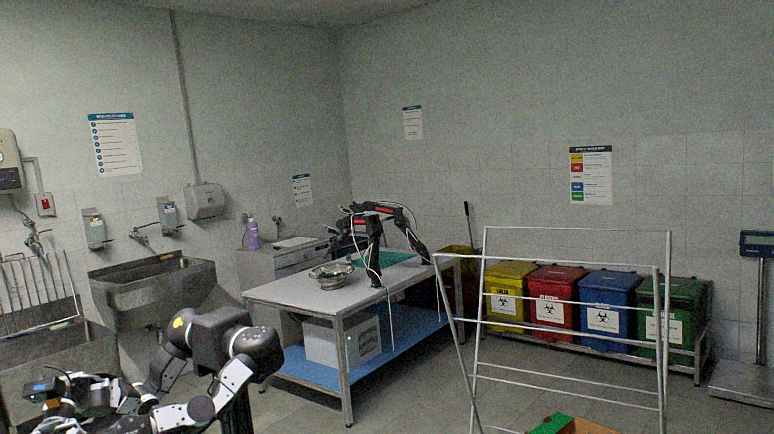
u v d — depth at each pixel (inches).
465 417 117.69
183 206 152.67
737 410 110.83
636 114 134.31
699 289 124.17
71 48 128.77
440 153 175.87
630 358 130.50
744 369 121.37
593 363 137.72
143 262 143.72
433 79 172.50
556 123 148.35
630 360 130.59
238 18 164.53
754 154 119.49
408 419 119.00
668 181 132.13
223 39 160.78
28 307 123.41
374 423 118.65
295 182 184.51
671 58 126.90
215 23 158.48
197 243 156.55
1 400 102.73
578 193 147.69
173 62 148.86
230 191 164.53
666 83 128.59
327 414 124.41
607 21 134.71
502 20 153.16
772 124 116.51
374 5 164.26
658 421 109.51
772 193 118.65
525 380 132.01
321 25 185.93
